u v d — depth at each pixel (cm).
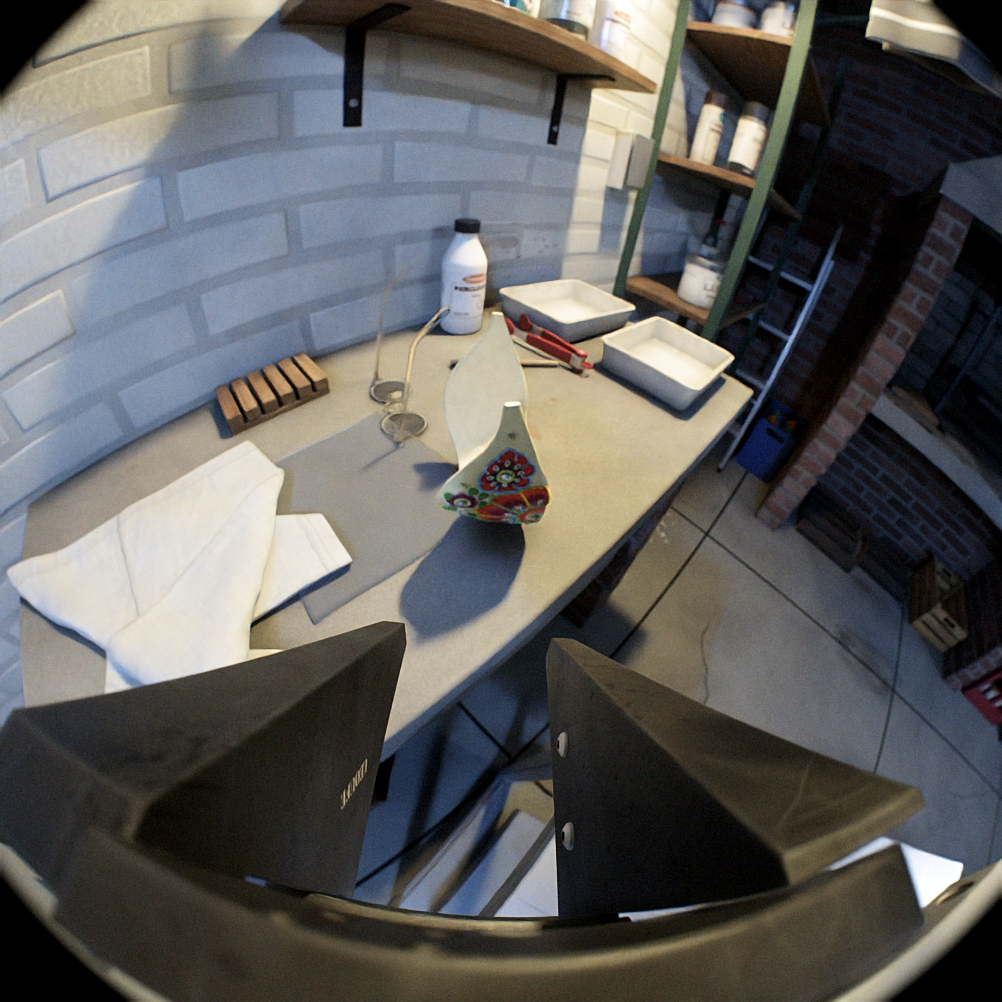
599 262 81.1
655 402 50.2
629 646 112.1
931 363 106.5
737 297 98.2
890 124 69.0
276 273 37.5
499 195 52.0
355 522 31.2
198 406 39.5
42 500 25.5
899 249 98.3
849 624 120.9
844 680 103.7
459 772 82.5
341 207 37.7
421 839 69.1
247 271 34.8
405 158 38.4
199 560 25.2
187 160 21.9
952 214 49.9
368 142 34.0
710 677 105.8
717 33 38.4
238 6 13.0
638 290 87.5
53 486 27.1
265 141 26.3
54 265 17.3
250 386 41.0
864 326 128.3
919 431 88.5
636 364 49.9
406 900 49.5
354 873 5.1
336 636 7.6
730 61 49.3
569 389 49.3
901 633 117.6
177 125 18.6
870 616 123.8
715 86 61.8
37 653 15.9
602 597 98.4
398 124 34.4
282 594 24.9
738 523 154.0
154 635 19.7
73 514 25.7
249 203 29.8
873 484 151.3
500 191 51.7
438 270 54.3
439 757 84.6
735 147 56.5
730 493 166.8
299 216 35.0
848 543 146.0
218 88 18.7
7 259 12.6
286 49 19.8
